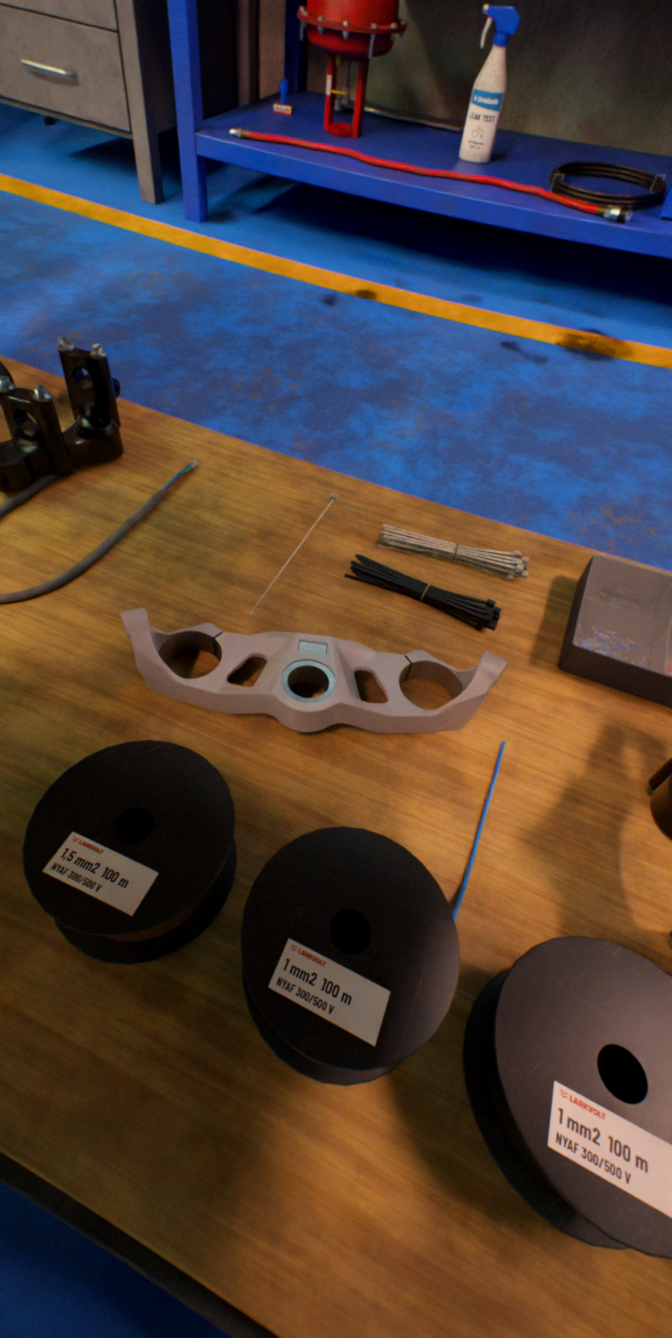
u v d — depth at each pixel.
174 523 0.608
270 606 0.545
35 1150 0.302
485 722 0.480
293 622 0.534
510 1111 0.278
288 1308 0.277
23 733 0.442
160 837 0.342
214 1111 0.315
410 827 0.418
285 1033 0.288
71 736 0.443
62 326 1.327
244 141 1.637
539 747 0.469
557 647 0.539
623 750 0.474
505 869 0.405
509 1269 0.290
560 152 1.791
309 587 0.565
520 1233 0.298
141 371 1.243
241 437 1.126
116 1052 0.327
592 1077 0.289
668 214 1.450
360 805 0.426
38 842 0.336
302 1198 0.298
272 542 0.602
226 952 0.360
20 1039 0.328
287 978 0.302
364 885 0.334
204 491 0.645
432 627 0.543
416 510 0.653
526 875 0.404
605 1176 0.268
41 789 0.416
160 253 1.624
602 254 1.856
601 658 0.495
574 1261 0.294
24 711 0.454
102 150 2.102
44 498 0.614
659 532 1.029
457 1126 0.319
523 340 1.469
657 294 1.685
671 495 1.100
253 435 1.133
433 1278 0.286
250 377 1.268
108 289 1.462
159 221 1.762
